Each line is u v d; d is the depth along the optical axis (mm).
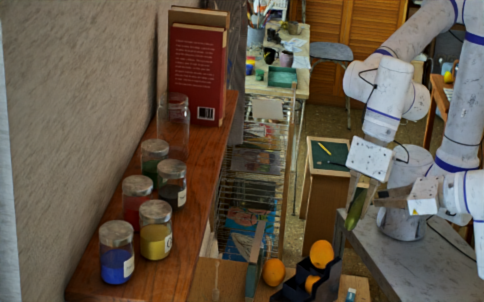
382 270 2445
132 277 1110
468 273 2469
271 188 3387
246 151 3309
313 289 1885
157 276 1126
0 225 858
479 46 2297
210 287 1977
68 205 1066
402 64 1840
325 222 3563
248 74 3890
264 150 3333
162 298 1078
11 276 885
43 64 905
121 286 1096
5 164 826
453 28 5270
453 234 2691
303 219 3975
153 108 1684
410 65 1851
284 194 3026
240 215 3320
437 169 2473
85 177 1146
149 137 1571
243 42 2418
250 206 3223
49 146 956
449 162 2425
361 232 2653
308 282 1930
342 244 2822
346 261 3643
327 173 3451
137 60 1462
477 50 2303
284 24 4758
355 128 5153
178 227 1257
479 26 2284
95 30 1131
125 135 1410
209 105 1630
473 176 1777
